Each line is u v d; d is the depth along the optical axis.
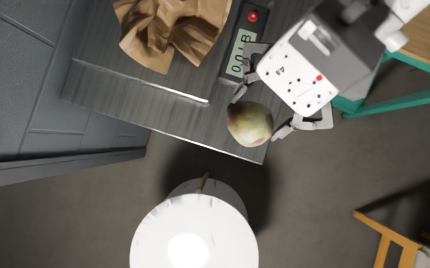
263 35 0.561
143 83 0.520
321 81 0.260
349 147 1.311
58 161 0.616
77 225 1.297
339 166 1.308
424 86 1.323
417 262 0.845
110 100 0.556
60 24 0.499
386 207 1.301
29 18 0.429
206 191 1.234
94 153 0.781
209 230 0.857
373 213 1.300
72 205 1.300
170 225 0.857
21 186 1.303
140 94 0.556
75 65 0.558
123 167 1.307
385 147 1.312
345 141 1.313
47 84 0.515
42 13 0.451
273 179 1.305
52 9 0.470
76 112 0.640
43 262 1.290
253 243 0.855
